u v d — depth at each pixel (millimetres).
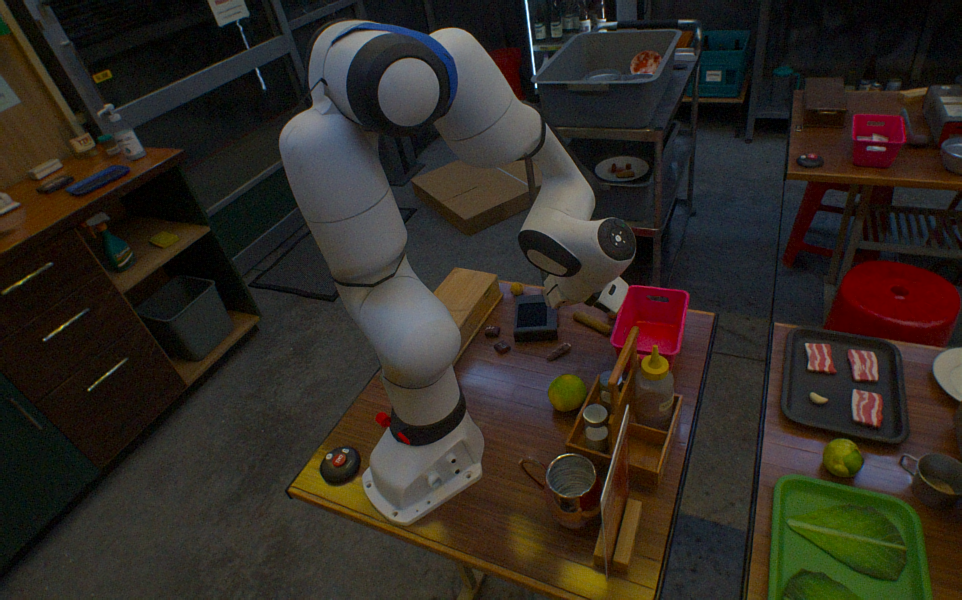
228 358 2425
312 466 1012
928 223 1842
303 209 644
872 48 3312
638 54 1936
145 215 2349
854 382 980
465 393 1099
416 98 557
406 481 882
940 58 3198
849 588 725
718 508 1590
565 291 975
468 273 1308
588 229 846
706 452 1738
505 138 709
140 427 2023
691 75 1900
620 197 1800
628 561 770
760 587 745
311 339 2457
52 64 2066
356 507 932
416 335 693
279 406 2162
